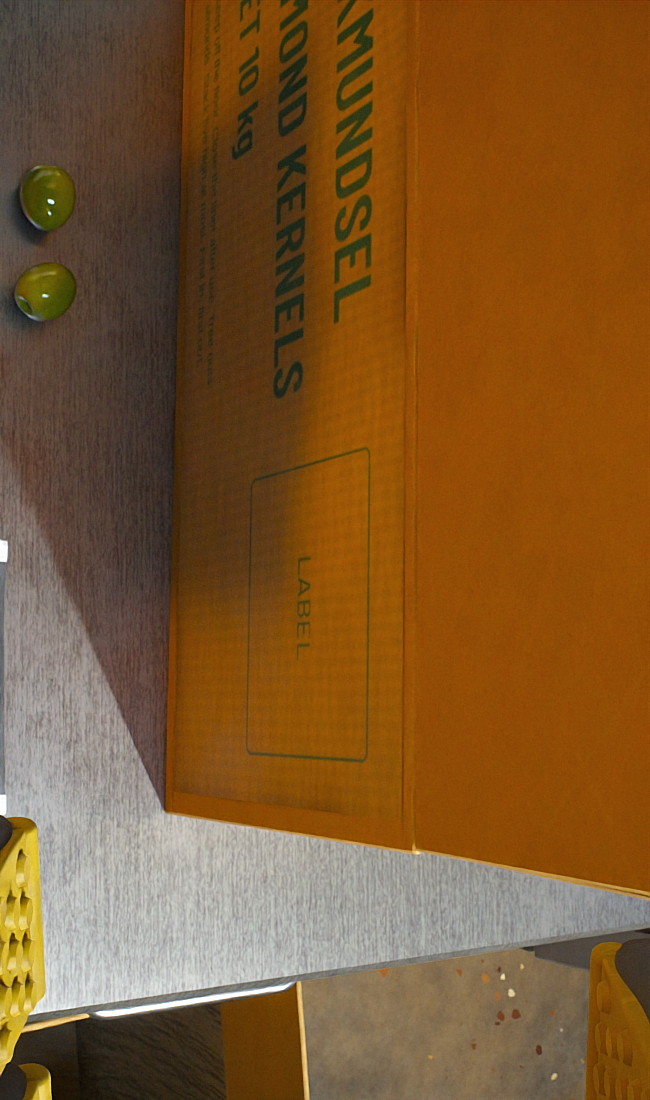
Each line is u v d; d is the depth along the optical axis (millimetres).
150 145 609
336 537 479
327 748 474
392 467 452
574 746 357
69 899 558
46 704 560
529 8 398
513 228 399
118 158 600
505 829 383
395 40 469
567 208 375
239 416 549
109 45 603
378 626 452
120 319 594
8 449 561
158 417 599
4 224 569
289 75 533
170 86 618
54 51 588
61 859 557
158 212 609
